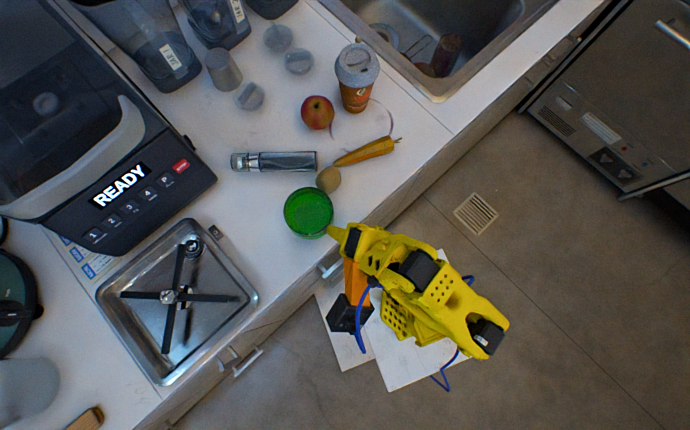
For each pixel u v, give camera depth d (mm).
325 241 578
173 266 562
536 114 1584
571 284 1458
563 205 1550
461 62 920
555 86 1412
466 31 867
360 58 532
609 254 1491
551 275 1469
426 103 646
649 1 990
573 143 1537
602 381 1360
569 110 1439
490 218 1539
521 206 1549
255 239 580
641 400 1341
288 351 1393
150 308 545
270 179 608
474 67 663
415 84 654
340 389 1356
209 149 623
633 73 1151
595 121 1382
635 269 1474
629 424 1320
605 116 1336
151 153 469
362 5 945
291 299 928
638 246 1500
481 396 1347
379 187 603
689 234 1513
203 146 625
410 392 1352
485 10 789
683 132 1157
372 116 640
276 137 629
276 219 589
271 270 566
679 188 1295
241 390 1356
